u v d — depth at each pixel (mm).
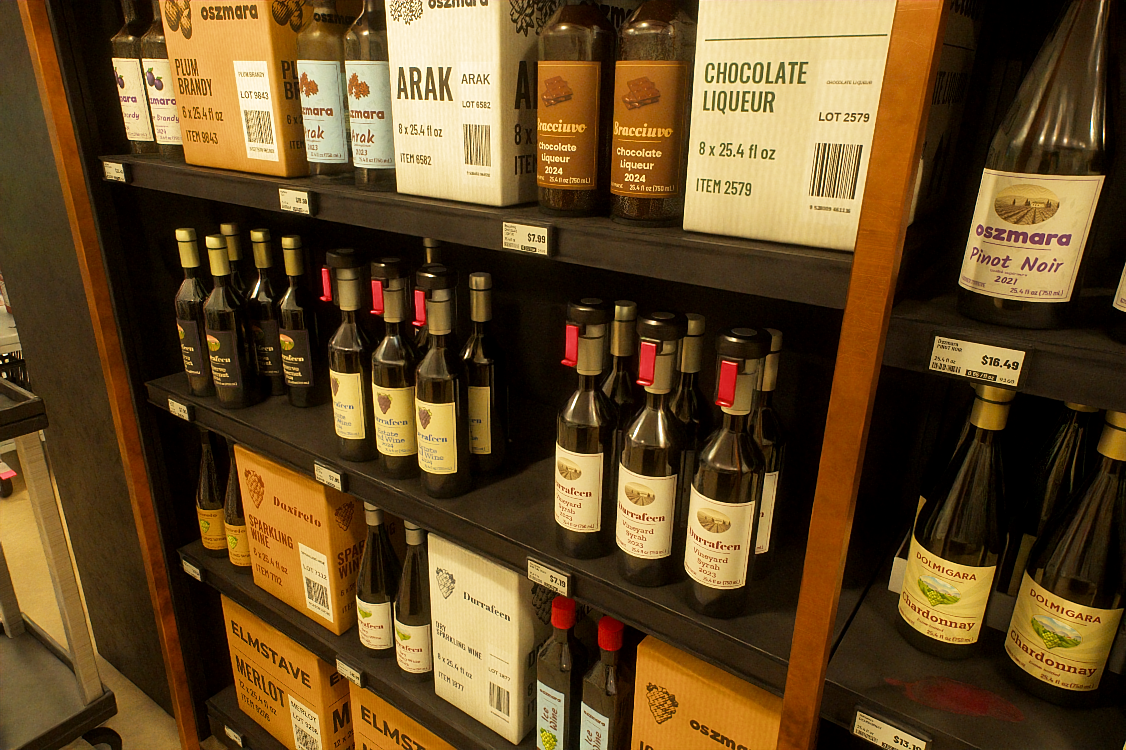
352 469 1134
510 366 1420
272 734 1631
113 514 1708
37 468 1415
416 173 904
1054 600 700
